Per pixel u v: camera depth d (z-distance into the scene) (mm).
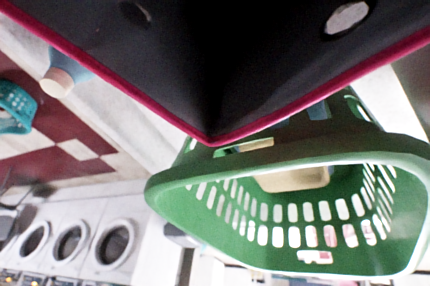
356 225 658
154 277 2300
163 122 636
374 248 608
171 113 216
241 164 280
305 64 190
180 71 241
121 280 2083
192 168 321
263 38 259
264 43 254
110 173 2771
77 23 179
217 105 261
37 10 164
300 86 185
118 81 188
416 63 336
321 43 187
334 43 177
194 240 2280
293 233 1084
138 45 214
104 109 539
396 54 135
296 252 720
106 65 186
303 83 184
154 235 2384
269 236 771
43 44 427
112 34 198
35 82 1724
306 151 245
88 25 187
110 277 2153
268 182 629
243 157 284
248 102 226
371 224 617
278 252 745
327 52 177
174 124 215
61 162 2730
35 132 2284
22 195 3850
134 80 200
